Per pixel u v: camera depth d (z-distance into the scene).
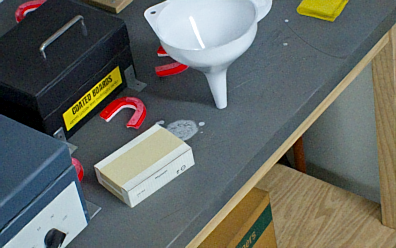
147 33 1.825
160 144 1.577
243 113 1.647
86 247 1.497
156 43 1.802
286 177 2.322
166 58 1.770
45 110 1.601
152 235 1.495
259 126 1.622
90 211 1.541
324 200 2.259
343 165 2.470
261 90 1.679
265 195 2.065
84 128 1.676
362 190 2.494
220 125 1.636
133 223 1.517
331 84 1.691
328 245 2.170
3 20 1.914
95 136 1.659
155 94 1.709
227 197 1.556
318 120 2.430
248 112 1.647
